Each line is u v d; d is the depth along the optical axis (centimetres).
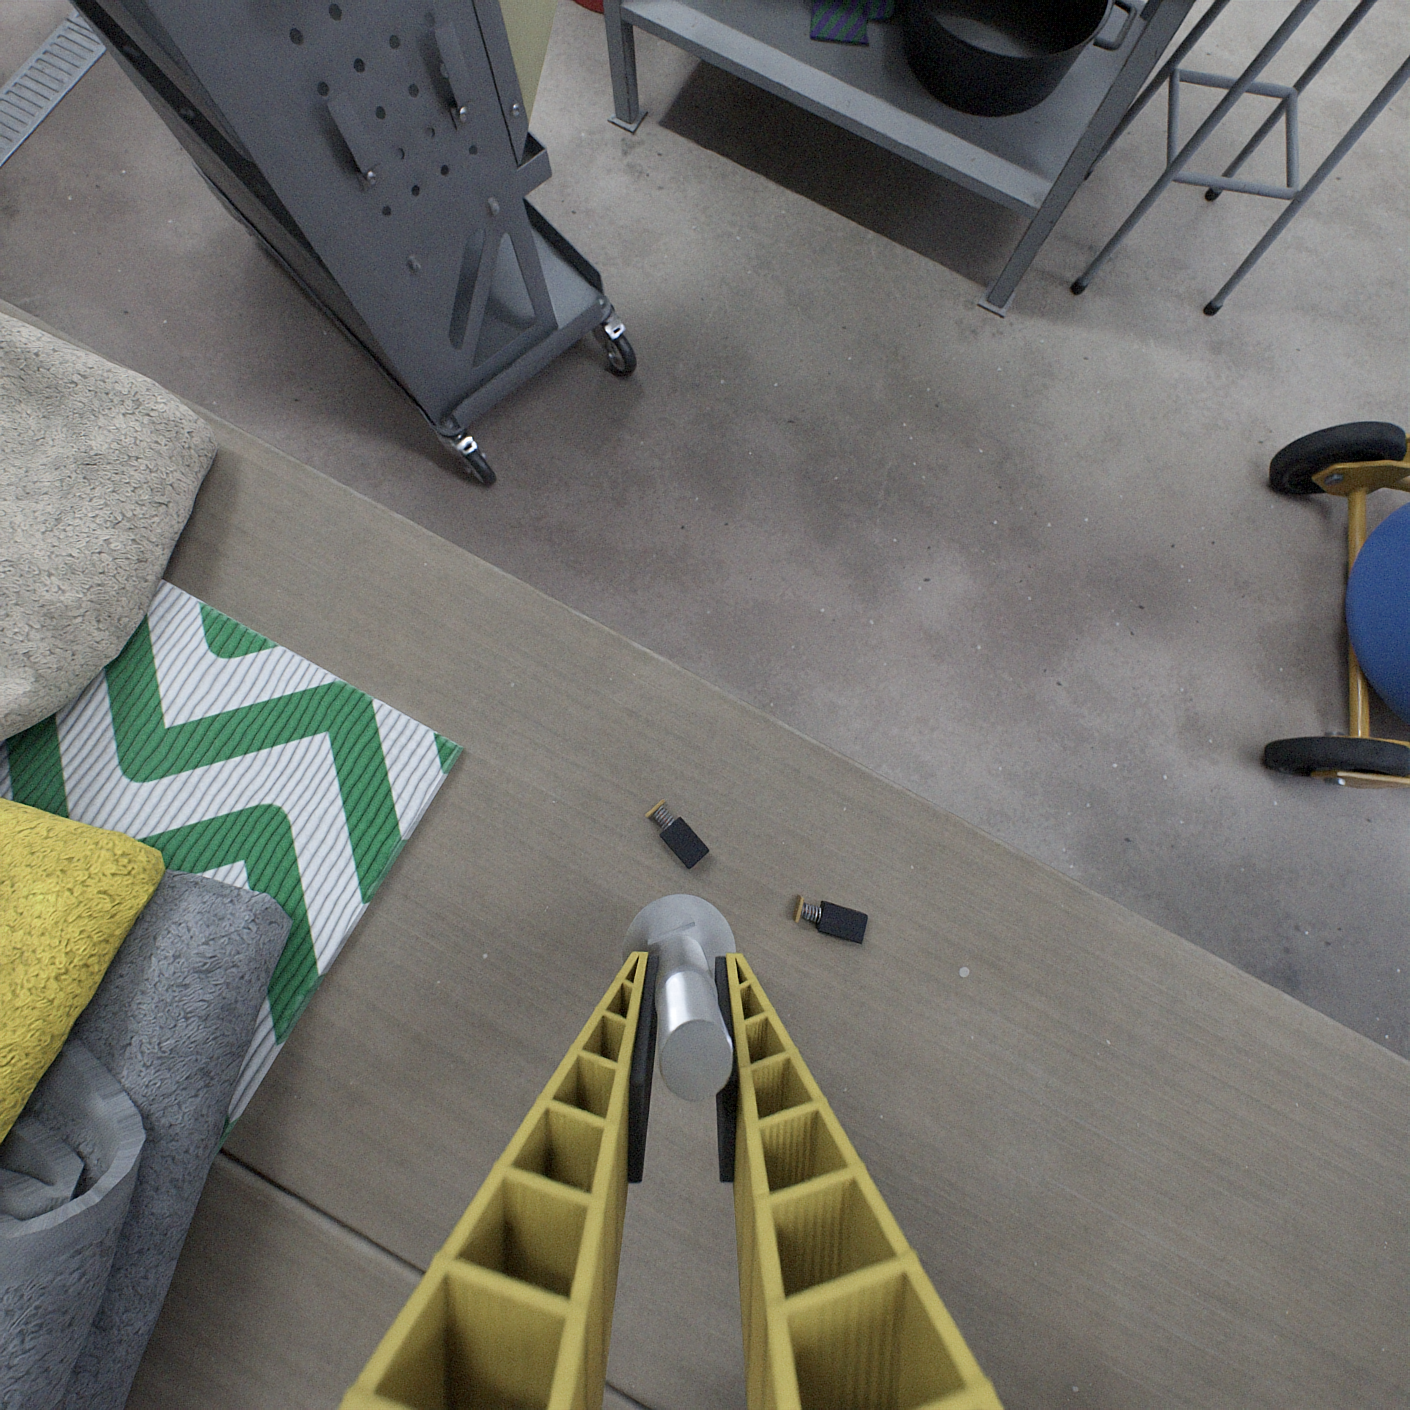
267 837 16.5
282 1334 14.9
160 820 16.4
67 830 13.9
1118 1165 16.2
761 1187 5.9
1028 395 121.6
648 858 17.1
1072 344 123.8
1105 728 111.1
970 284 125.2
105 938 13.3
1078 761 109.9
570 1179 6.9
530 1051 16.2
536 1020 16.3
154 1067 13.6
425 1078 16.0
